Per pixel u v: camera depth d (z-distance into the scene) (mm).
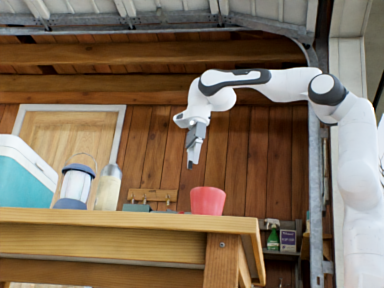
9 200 1687
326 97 1476
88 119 4003
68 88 4185
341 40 2525
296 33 2577
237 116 3784
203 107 1743
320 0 2314
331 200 2214
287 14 2526
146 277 1853
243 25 2698
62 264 1932
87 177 1604
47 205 1947
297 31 2560
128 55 3685
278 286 3162
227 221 1284
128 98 4008
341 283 1983
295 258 3108
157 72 4075
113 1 2741
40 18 2867
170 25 2840
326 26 2661
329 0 2568
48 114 4092
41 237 1448
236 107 3822
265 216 3385
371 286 1220
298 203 3388
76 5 2806
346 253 1308
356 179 1290
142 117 3925
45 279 1916
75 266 1919
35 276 1928
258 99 3799
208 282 1270
